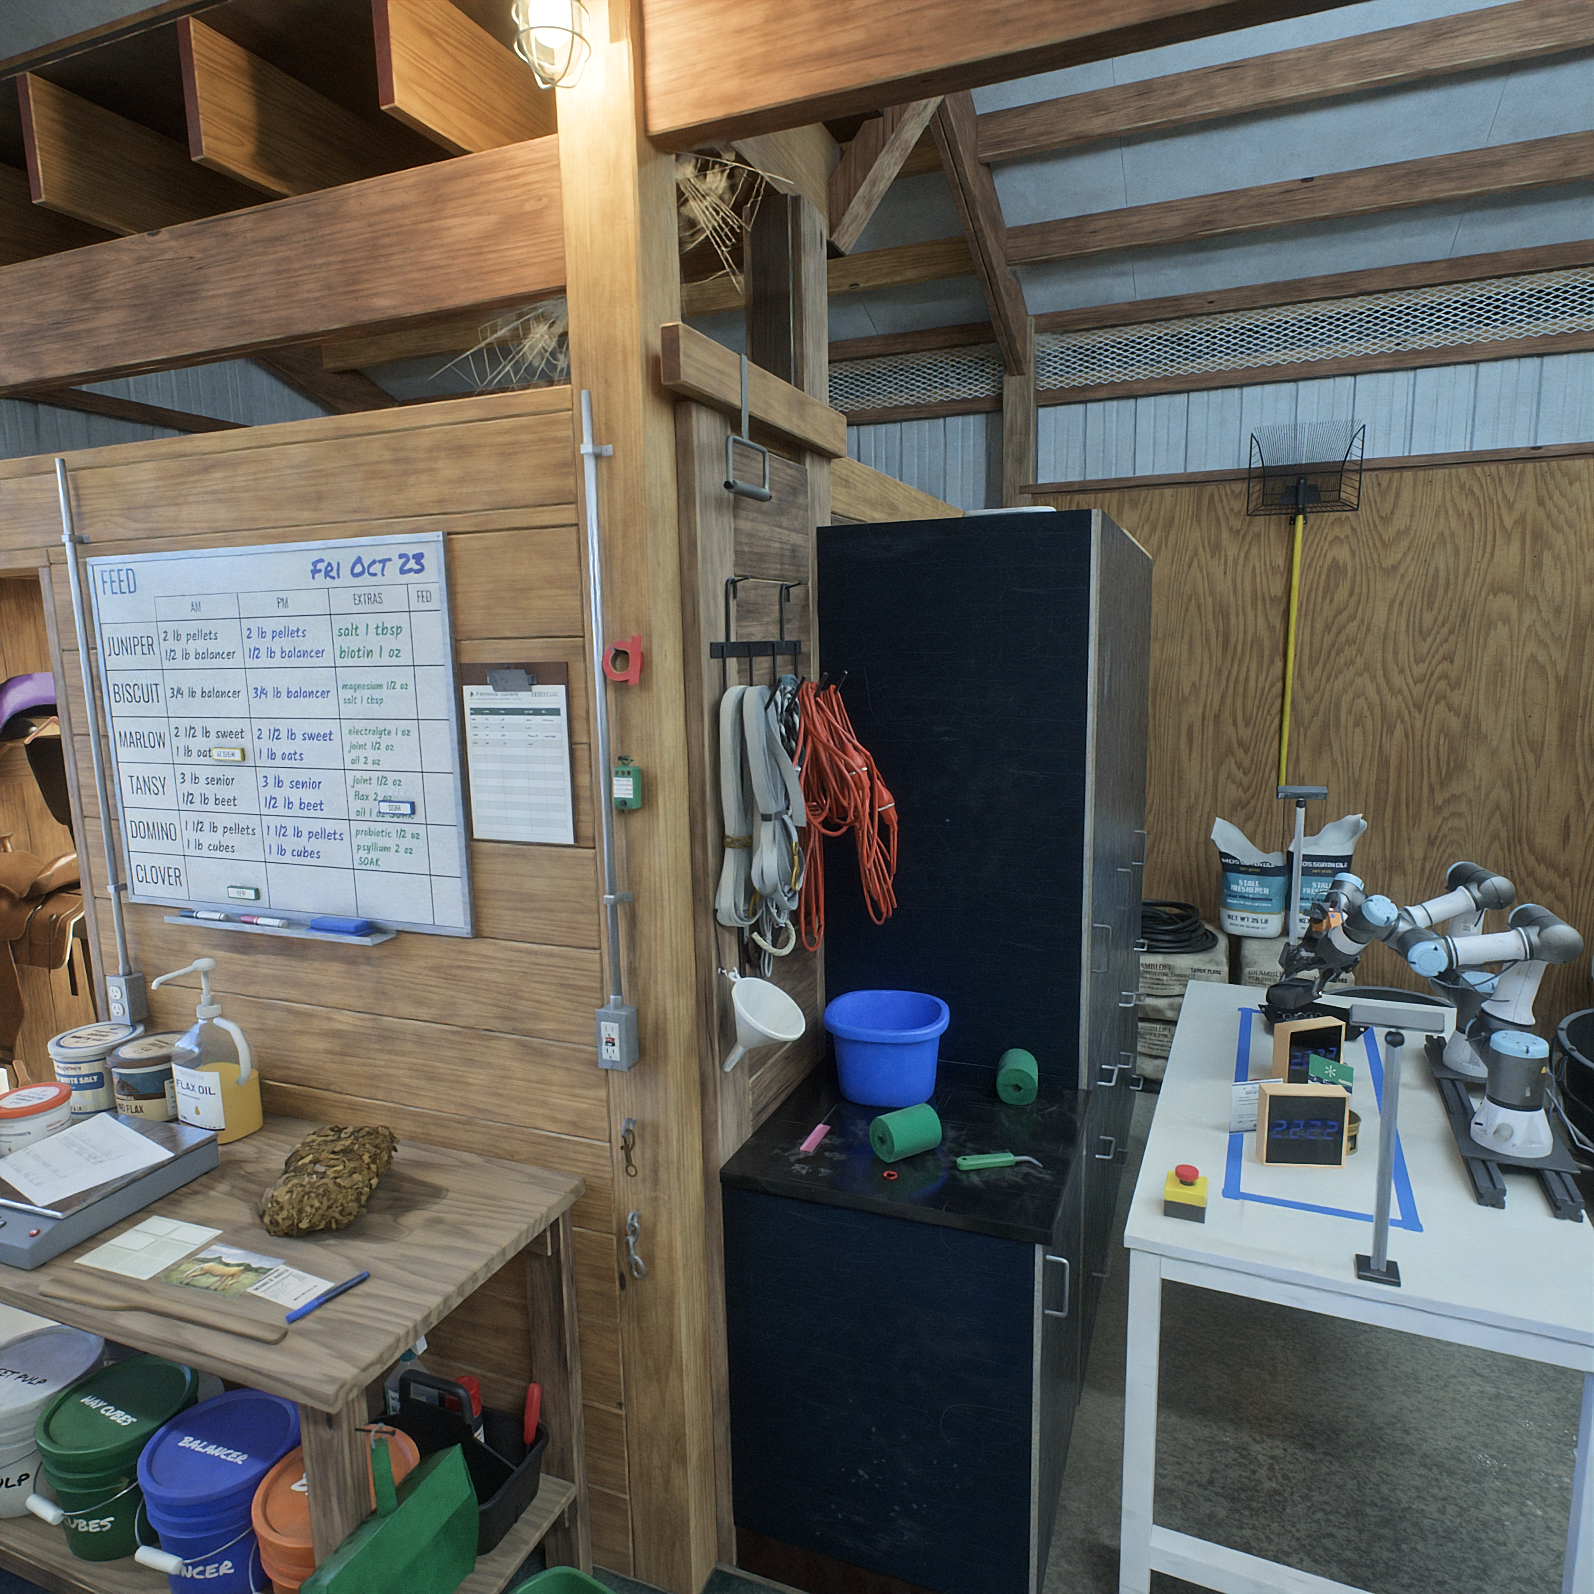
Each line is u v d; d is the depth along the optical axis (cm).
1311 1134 199.6
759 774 182.2
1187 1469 232.5
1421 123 366.1
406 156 239.3
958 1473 186.9
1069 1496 225.9
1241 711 480.1
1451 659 446.1
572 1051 193.4
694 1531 201.1
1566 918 445.1
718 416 182.7
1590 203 393.9
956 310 495.2
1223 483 469.6
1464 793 452.0
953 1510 188.5
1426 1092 231.6
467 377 600.0
